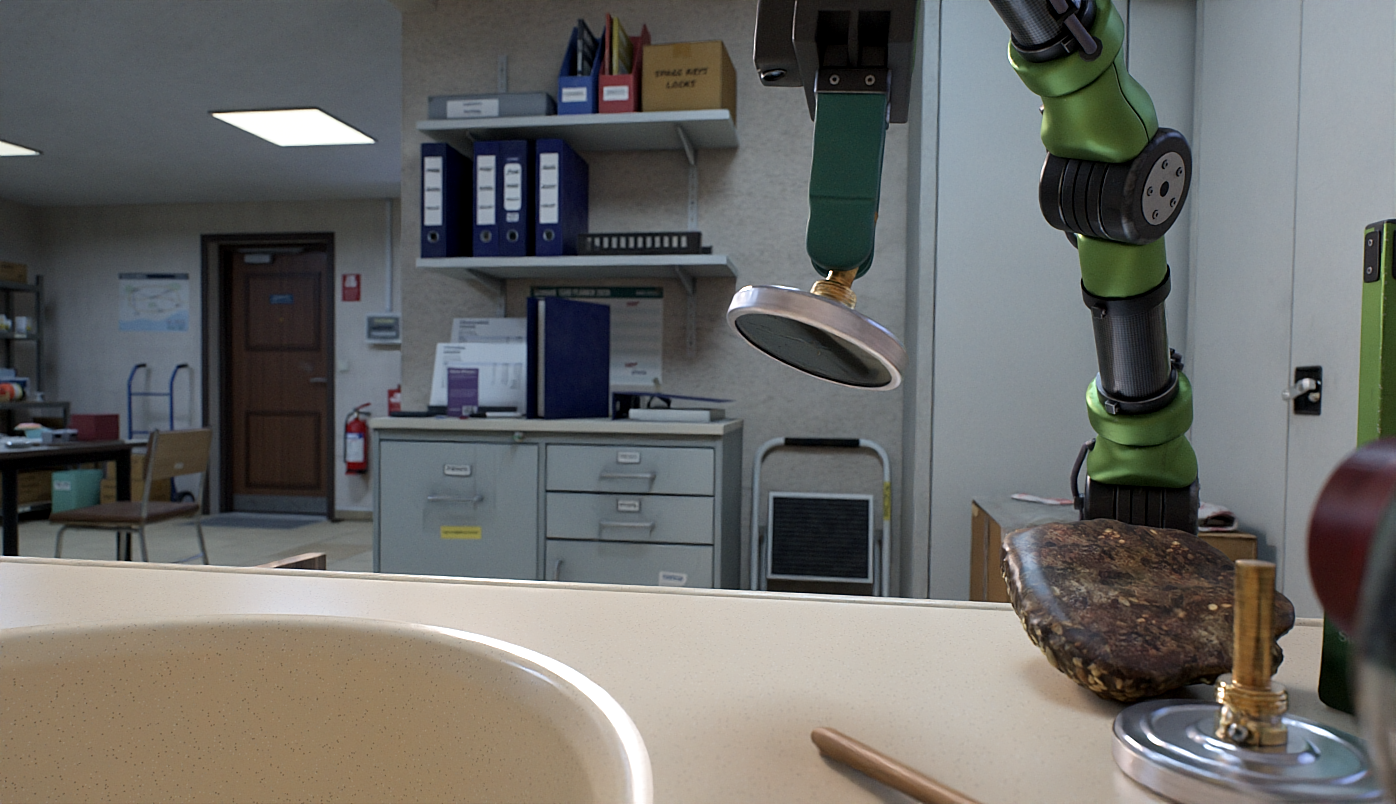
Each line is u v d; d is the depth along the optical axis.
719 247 2.670
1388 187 1.298
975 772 0.295
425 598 0.527
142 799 0.457
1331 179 1.449
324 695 0.464
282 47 3.640
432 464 2.305
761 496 2.675
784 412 2.656
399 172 5.753
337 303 6.630
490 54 2.764
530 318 2.332
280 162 5.530
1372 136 1.339
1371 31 1.346
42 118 4.660
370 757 0.454
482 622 0.474
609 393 2.540
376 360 6.596
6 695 0.439
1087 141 0.551
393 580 0.573
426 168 2.490
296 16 3.331
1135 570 0.405
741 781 0.286
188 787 0.462
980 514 1.988
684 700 0.359
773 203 2.641
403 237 2.828
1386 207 1.302
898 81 0.393
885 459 2.584
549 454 2.254
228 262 6.947
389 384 6.586
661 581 2.219
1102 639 0.362
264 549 5.469
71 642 0.456
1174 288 2.070
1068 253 2.105
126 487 4.060
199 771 0.463
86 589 0.540
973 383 2.149
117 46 3.649
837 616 0.496
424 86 2.801
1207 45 1.947
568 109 2.448
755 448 2.673
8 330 6.576
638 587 0.551
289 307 6.898
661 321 2.705
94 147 5.225
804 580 2.662
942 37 2.134
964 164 2.136
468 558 2.298
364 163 5.530
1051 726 0.336
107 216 6.910
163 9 3.282
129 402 6.697
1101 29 0.500
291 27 3.434
